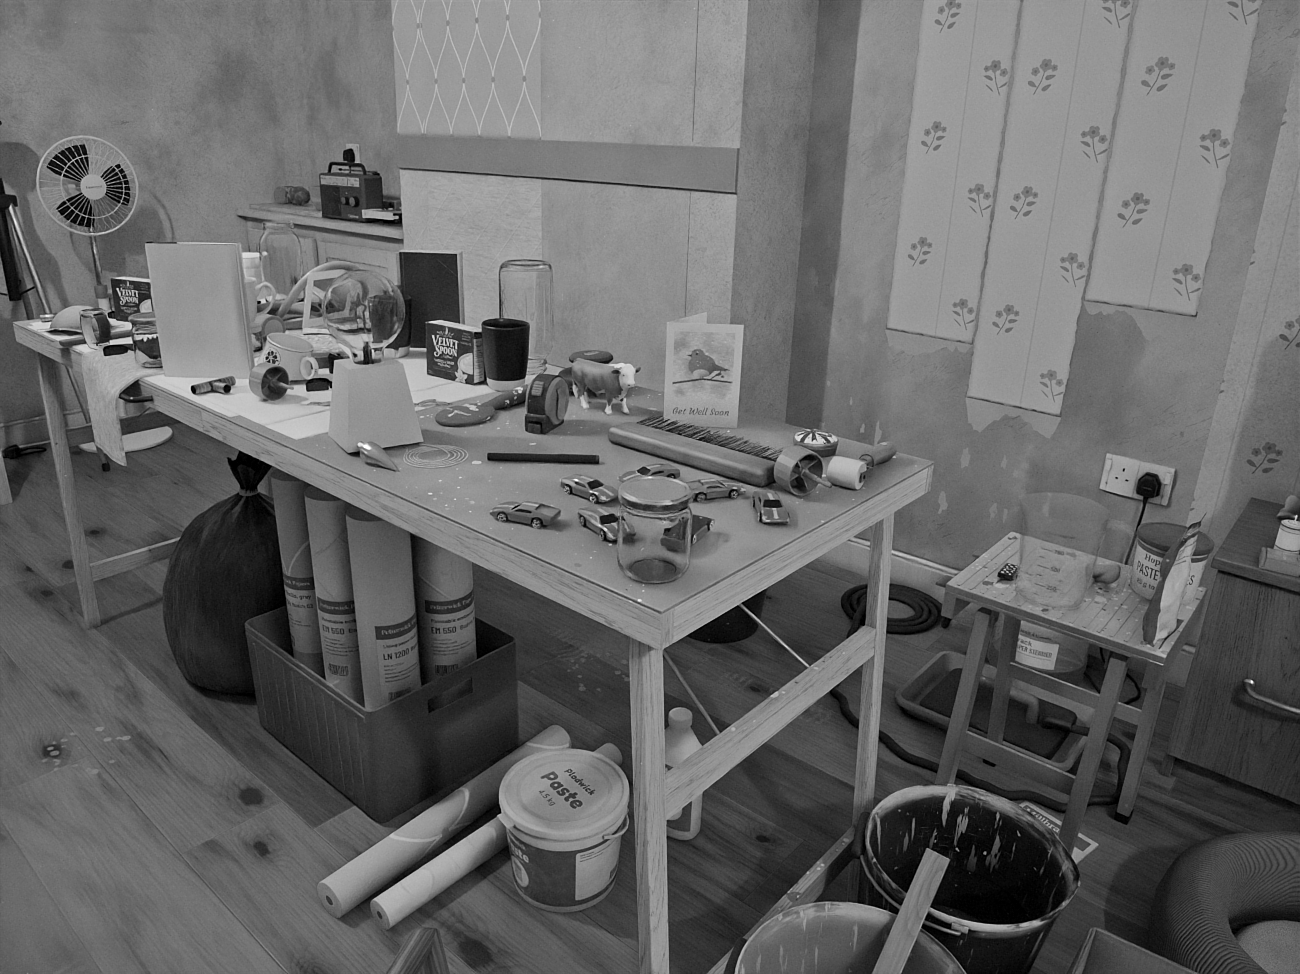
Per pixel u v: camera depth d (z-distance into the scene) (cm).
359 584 152.1
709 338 128.2
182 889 143.7
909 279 227.6
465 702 166.5
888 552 126.2
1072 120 193.9
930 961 109.4
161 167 349.2
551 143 252.0
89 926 135.7
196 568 183.5
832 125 230.3
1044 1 191.1
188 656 189.0
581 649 216.3
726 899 146.3
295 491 163.3
